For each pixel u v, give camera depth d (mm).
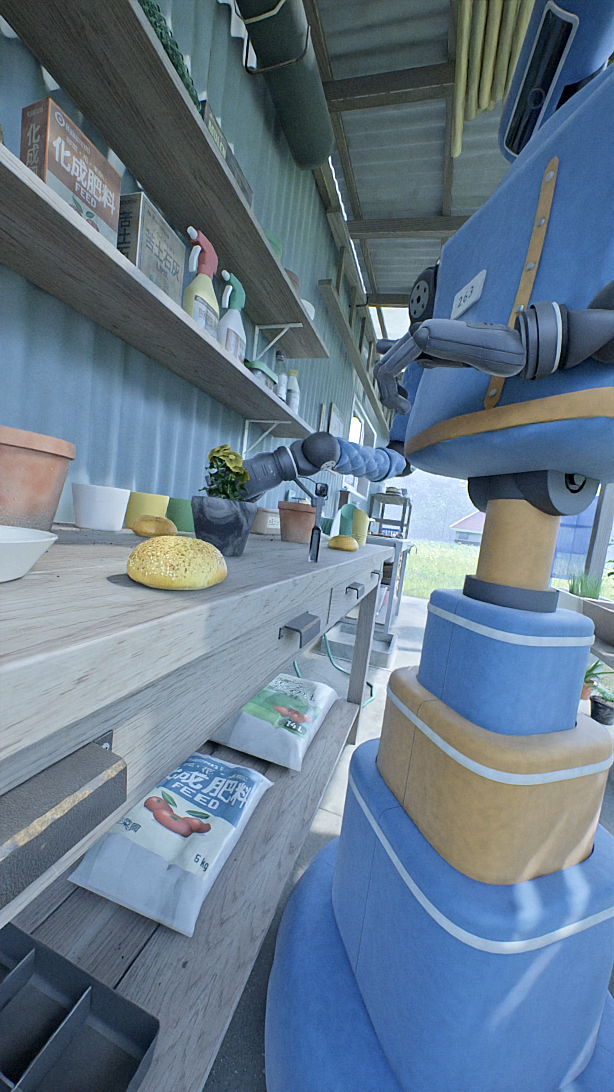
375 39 1193
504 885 424
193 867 622
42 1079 413
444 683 524
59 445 473
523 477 480
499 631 451
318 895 649
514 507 497
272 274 959
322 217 1679
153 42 508
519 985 396
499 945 383
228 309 931
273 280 983
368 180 1699
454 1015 399
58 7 482
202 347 736
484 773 419
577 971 430
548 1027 424
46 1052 413
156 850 637
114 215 563
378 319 2749
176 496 1014
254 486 620
